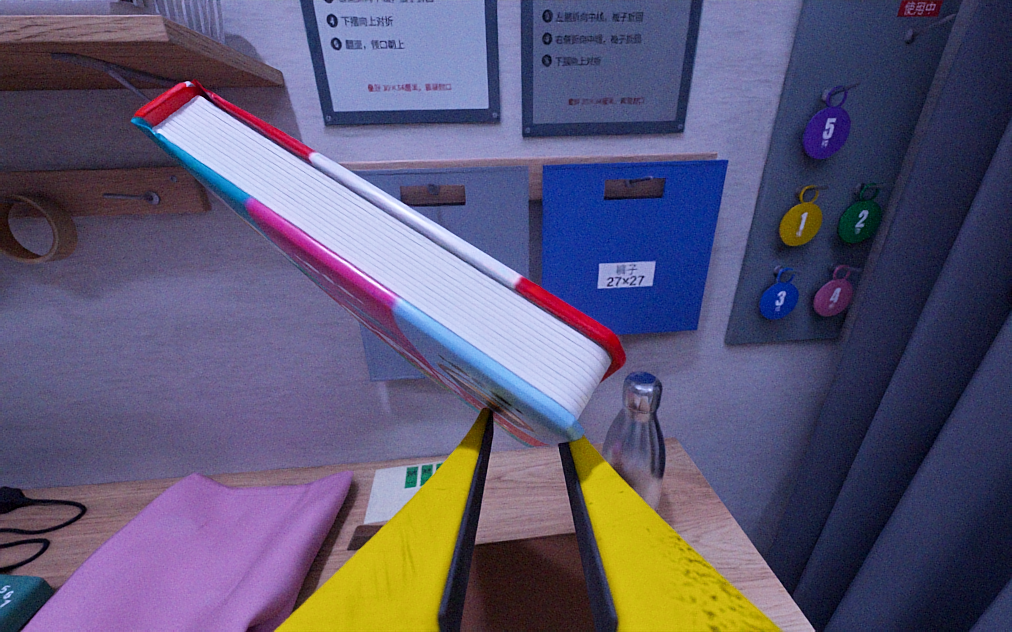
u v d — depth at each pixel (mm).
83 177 483
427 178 502
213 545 555
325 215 106
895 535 577
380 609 58
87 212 499
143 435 666
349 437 706
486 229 535
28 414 631
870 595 635
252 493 657
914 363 545
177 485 619
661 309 607
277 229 102
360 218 106
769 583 504
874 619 656
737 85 523
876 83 524
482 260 98
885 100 534
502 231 538
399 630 55
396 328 106
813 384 750
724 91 524
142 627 454
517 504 630
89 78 405
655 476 452
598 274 575
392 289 98
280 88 479
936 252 553
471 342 93
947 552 583
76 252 536
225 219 536
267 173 111
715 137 548
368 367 603
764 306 630
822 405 775
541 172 528
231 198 106
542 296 94
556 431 89
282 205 107
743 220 602
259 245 554
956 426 491
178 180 493
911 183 541
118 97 469
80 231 526
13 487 687
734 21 492
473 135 520
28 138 478
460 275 99
